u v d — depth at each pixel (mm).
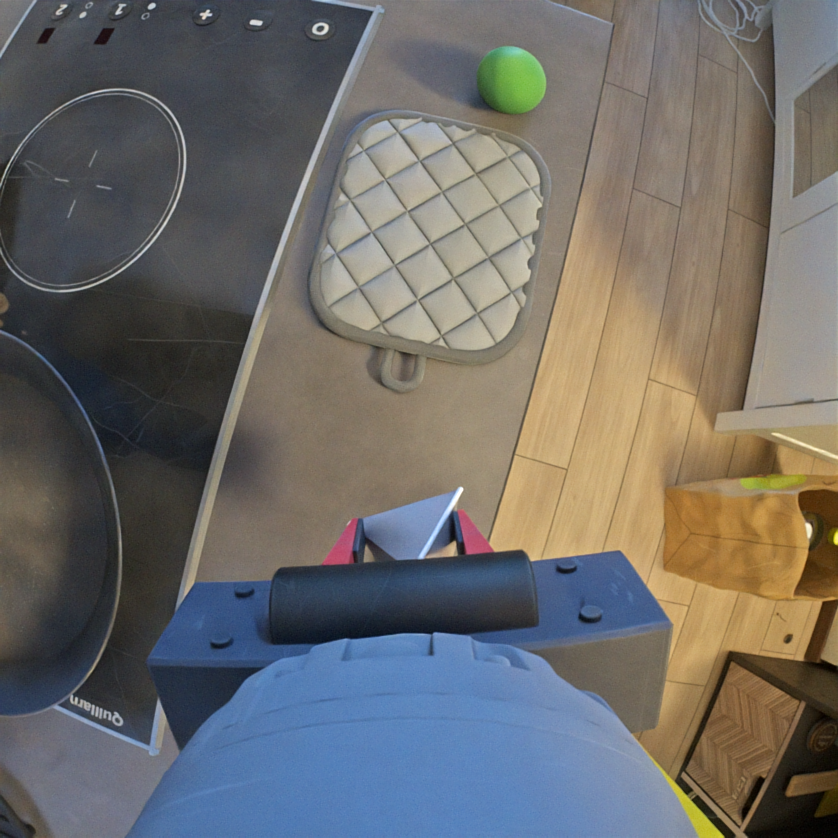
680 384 1279
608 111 1302
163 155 345
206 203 345
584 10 1314
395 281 341
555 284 356
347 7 354
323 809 59
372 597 155
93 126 344
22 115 342
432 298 341
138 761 333
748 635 1264
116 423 337
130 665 331
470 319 342
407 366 351
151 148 345
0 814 311
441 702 81
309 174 348
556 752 73
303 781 65
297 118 349
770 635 1266
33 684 306
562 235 358
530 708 83
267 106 349
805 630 1271
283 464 345
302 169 348
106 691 329
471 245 344
